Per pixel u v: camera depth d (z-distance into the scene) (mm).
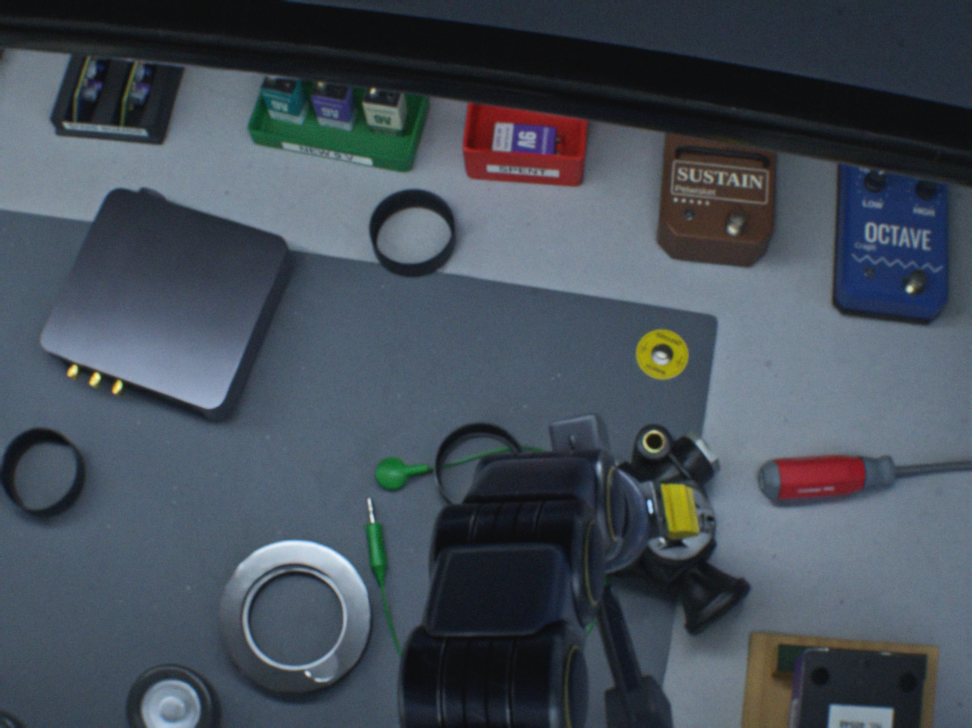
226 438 960
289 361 977
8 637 919
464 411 958
